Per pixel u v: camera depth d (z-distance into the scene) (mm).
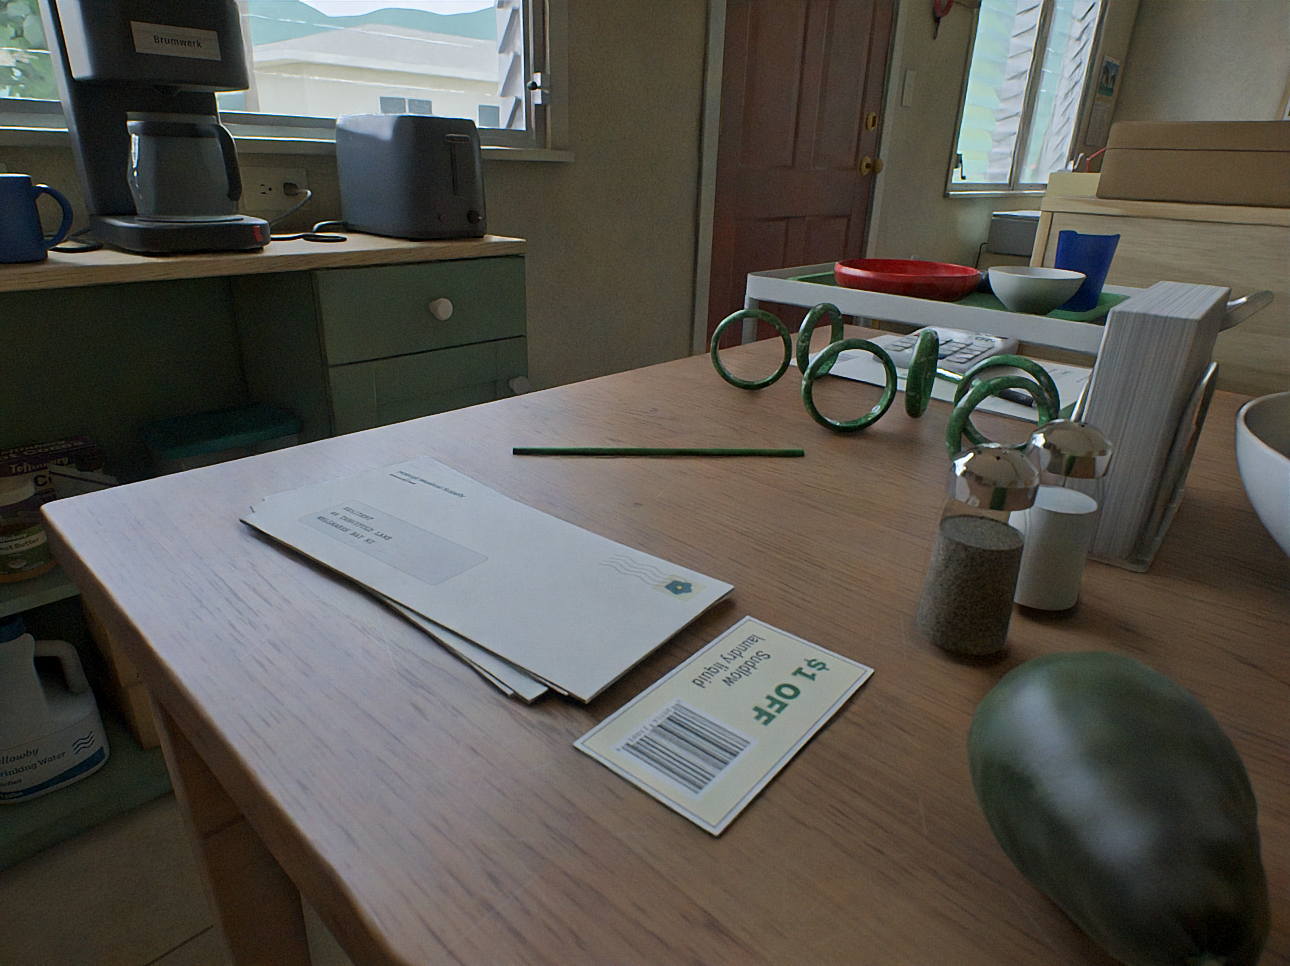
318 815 238
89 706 1158
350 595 355
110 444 1286
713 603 349
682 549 408
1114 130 1243
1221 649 337
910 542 424
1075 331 896
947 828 241
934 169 3120
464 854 226
